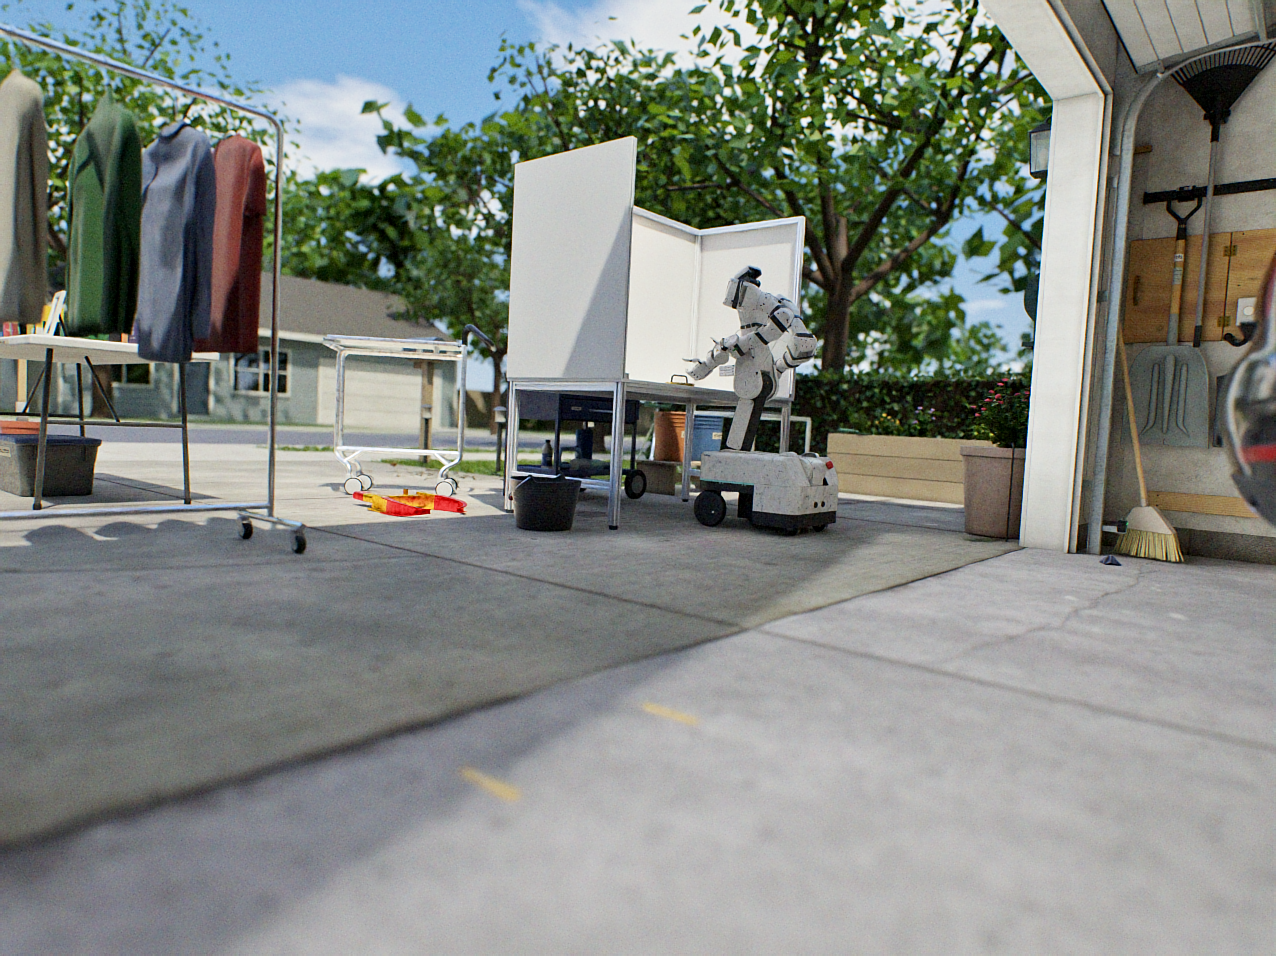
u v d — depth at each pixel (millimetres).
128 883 842
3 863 866
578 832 993
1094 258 3775
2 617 1816
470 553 2986
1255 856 1020
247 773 1109
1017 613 2417
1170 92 4031
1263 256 3790
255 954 743
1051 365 3924
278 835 951
